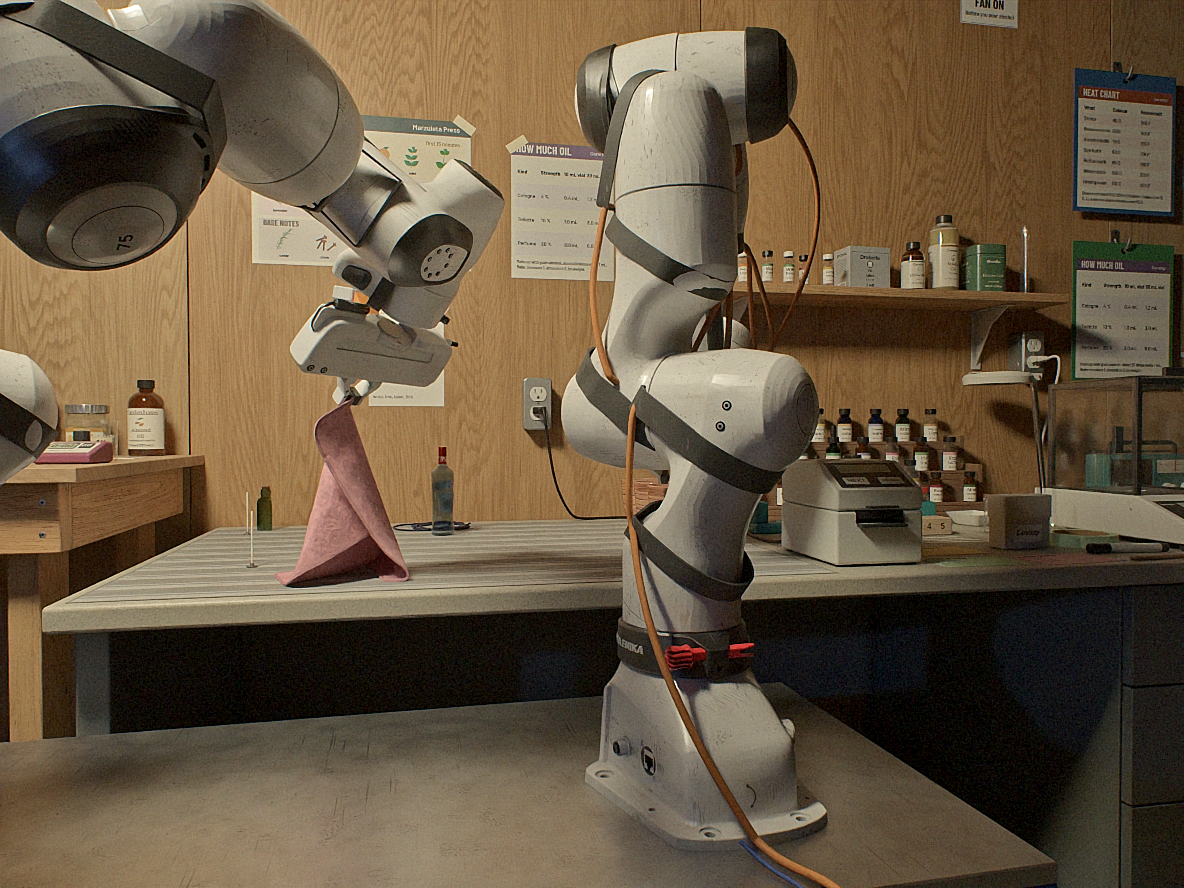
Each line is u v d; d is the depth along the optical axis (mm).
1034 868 599
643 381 734
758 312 1809
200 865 601
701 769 646
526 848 624
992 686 1444
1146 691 1167
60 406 1536
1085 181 1937
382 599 929
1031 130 1937
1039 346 1893
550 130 1710
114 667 930
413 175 1655
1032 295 1775
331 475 987
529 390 1661
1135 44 1990
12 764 786
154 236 471
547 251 1712
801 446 689
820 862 603
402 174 829
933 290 1727
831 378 1847
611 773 743
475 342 1687
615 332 741
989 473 1932
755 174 1802
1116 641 1186
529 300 1707
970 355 1916
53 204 420
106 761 792
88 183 422
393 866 599
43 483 1020
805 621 1796
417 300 915
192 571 1077
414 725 887
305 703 1590
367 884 575
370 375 981
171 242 1568
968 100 1903
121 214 442
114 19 472
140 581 1005
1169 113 1980
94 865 602
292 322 1615
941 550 1258
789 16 1811
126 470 1170
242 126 519
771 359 683
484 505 1697
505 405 1702
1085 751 1243
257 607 902
